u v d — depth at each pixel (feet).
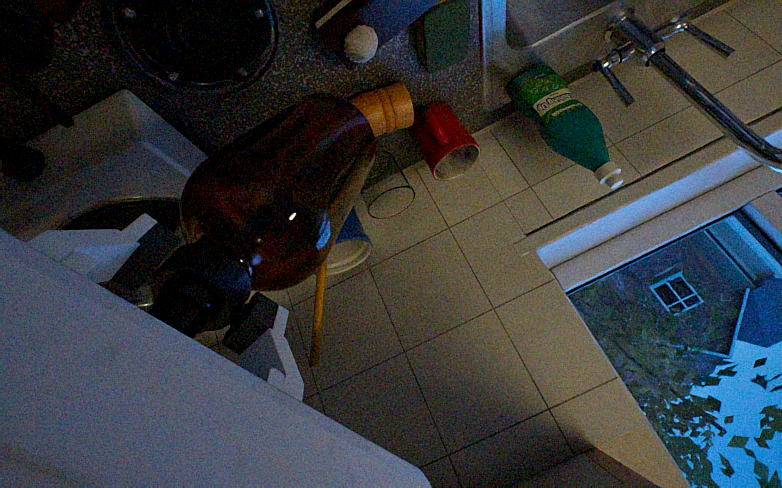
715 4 2.090
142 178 1.263
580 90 2.172
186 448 0.254
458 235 2.047
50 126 1.248
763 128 1.837
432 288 1.979
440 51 1.494
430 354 1.863
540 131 1.847
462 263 1.986
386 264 2.093
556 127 1.760
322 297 1.842
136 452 0.231
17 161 1.141
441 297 1.950
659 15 1.971
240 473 0.269
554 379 1.687
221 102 1.420
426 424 1.755
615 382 1.624
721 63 2.013
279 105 1.533
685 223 2.316
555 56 1.924
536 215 1.976
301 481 0.301
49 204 1.206
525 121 2.191
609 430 1.569
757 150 1.499
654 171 1.930
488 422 1.693
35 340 0.231
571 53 1.952
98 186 1.221
